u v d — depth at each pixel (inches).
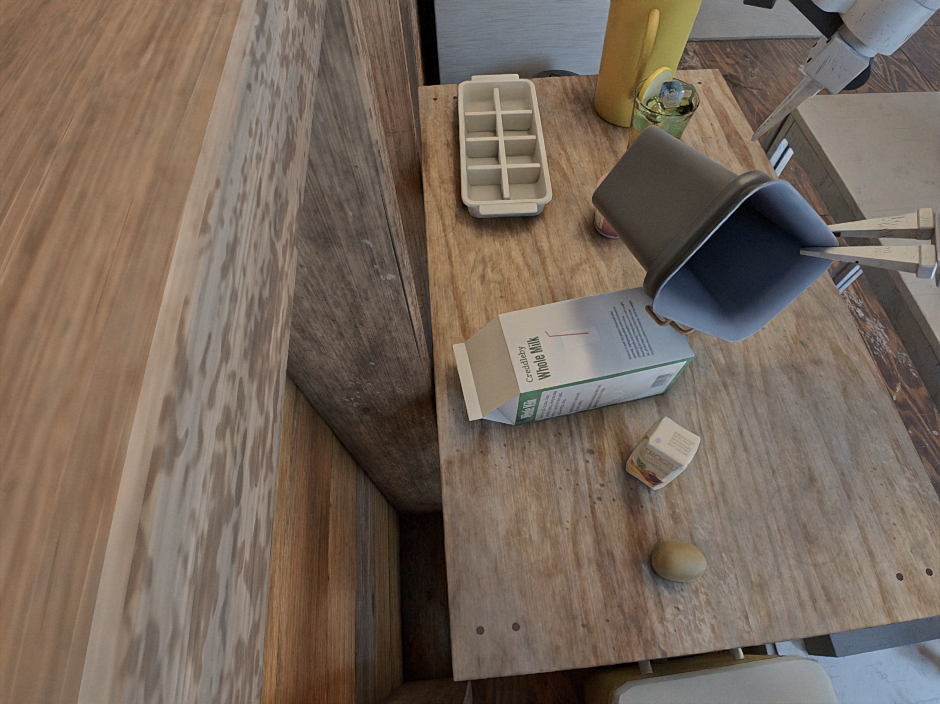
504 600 19.65
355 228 13.89
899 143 29.67
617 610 19.38
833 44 19.80
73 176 3.30
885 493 21.15
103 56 3.98
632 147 17.55
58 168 3.35
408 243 38.38
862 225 17.74
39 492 2.29
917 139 29.85
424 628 45.27
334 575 25.63
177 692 2.36
